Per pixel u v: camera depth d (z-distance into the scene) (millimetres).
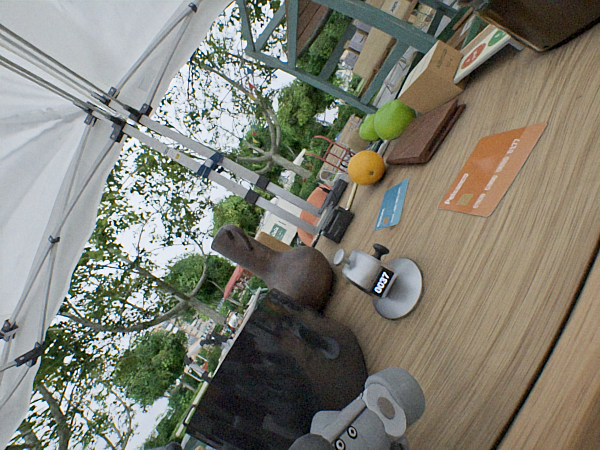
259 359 119
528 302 72
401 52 423
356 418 50
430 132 212
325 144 5833
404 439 57
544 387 55
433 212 167
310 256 298
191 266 20091
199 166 709
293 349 133
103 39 678
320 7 640
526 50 131
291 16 472
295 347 135
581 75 86
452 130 194
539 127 99
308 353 135
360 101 664
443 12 688
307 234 2211
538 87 109
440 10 689
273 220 3299
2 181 590
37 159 660
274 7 3932
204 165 705
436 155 204
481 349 80
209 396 101
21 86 513
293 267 284
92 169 729
